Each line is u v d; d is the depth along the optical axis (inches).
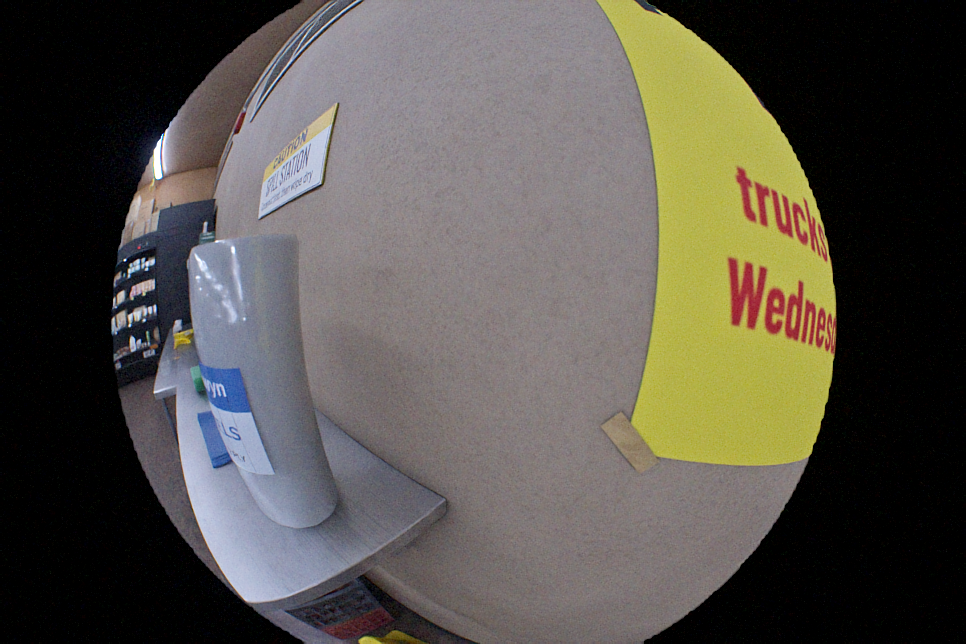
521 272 7.87
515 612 11.23
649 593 5.90
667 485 6.05
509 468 9.21
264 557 5.16
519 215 7.58
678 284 5.52
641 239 5.90
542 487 8.58
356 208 11.46
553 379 7.85
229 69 22.83
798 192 2.01
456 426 10.20
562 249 7.11
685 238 5.19
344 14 11.71
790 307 3.34
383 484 11.87
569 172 6.54
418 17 7.65
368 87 10.19
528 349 8.14
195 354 21.43
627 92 4.89
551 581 9.05
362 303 12.07
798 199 2.14
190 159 71.66
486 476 9.87
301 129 14.81
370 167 10.63
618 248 6.29
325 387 15.96
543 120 6.52
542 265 7.50
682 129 4.35
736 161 3.61
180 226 49.97
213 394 5.74
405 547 14.38
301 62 16.59
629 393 6.66
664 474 6.13
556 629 9.56
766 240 3.64
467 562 12.09
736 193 3.95
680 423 5.80
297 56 17.26
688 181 4.76
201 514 4.85
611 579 7.21
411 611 25.28
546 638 10.43
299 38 19.01
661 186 5.24
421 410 11.10
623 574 6.88
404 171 9.59
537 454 8.50
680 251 5.34
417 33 7.95
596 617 7.65
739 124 2.95
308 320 15.78
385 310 11.24
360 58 10.39
